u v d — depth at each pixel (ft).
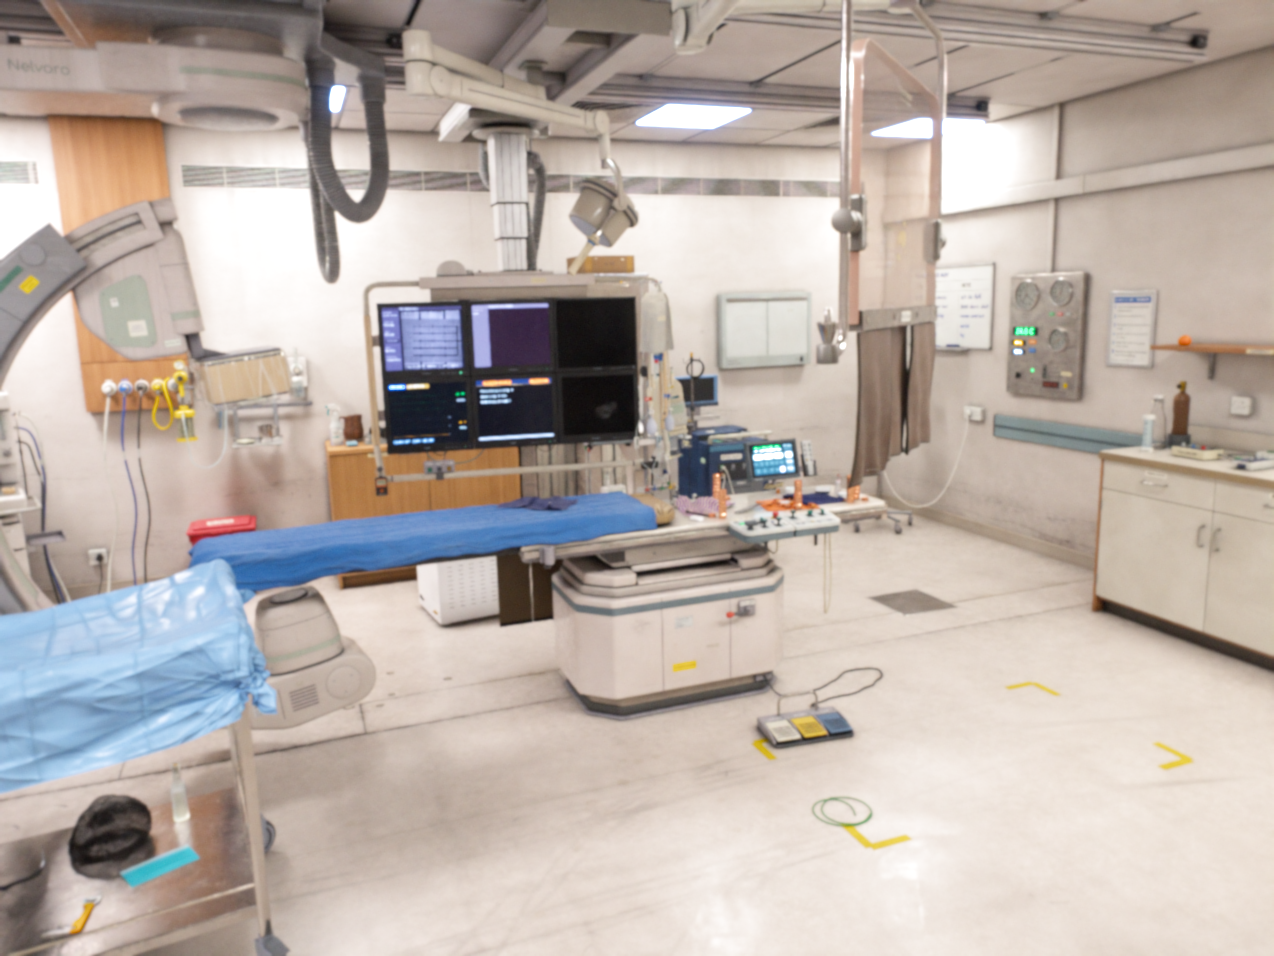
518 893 9.065
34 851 8.516
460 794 10.943
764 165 22.800
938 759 11.458
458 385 15.128
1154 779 10.850
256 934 8.571
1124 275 17.590
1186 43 13.764
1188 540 14.684
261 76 10.151
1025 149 19.613
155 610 8.417
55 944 7.003
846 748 11.803
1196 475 14.385
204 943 8.467
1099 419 18.422
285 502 19.971
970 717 12.573
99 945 7.213
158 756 12.098
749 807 10.490
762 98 16.325
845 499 14.174
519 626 16.651
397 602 18.214
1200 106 15.874
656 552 13.044
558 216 21.155
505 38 13.123
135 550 19.058
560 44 10.763
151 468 18.933
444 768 11.574
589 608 12.556
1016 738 11.944
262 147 18.766
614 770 11.408
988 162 20.651
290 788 11.190
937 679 13.849
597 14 10.184
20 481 18.136
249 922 8.743
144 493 18.957
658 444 14.389
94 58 9.529
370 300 19.965
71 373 18.167
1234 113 15.330
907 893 8.901
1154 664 14.182
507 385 15.306
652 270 22.169
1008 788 10.741
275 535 11.861
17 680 6.581
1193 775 10.916
